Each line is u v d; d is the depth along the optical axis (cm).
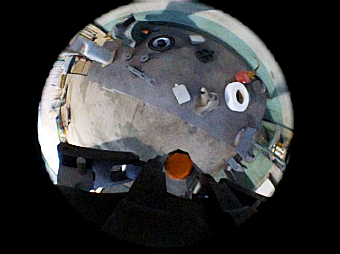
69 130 209.3
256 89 20.9
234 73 25.3
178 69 30.0
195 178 5.4
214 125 35.0
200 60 26.2
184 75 30.5
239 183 81.3
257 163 64.1
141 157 157.1
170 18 12.6
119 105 131.1
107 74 33.0
